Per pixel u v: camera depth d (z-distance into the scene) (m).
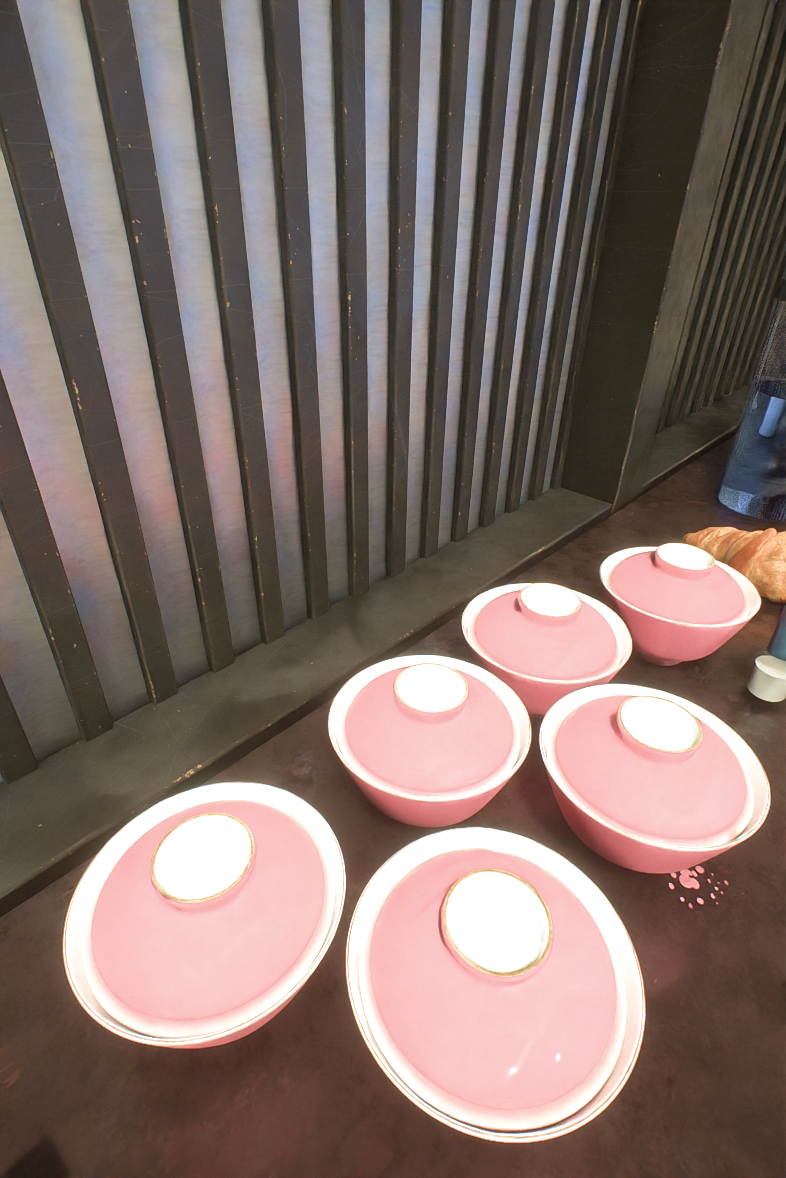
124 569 0.383
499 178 0.490
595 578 0.602
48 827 0.358
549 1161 0.244
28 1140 0.247
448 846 0.291
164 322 0.343
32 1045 0.274
